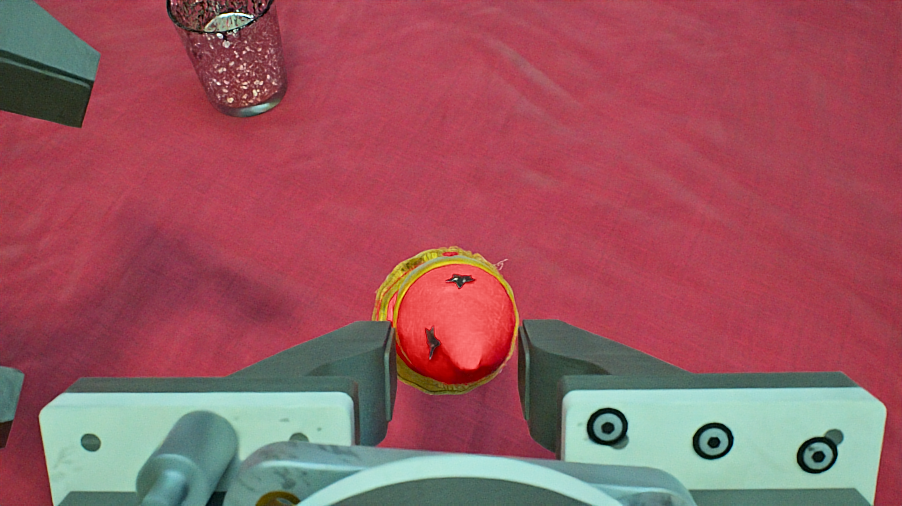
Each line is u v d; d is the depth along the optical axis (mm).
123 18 475
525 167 411
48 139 422
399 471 76
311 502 77
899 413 337
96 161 414
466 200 399
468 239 387
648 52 458
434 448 329
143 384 109
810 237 387
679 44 462
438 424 335
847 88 442
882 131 425
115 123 428
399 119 429
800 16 475
